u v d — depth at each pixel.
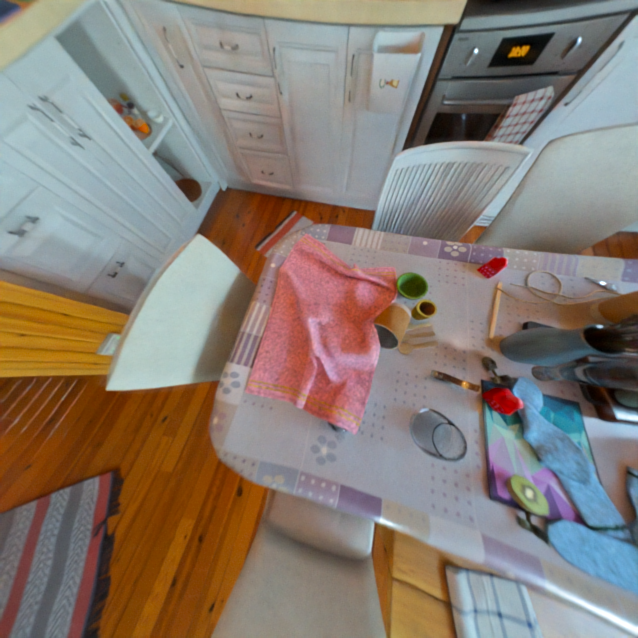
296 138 1.247
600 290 0.529
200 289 0.543
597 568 0.364
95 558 0.974
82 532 1.006
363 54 0.905
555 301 0.529
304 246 0.608
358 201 1.599
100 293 1.058
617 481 0.405
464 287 0.553
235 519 0.990
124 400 1.199
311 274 0.582
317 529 0.580
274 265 0.591
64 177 0.886
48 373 0.822
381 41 0.859
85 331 0.896
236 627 0.426
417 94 0.966
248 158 1.445
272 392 0.473
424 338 0.508
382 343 0.492
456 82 0.912
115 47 1.065
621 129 0.563
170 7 0.947
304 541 0.595
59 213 0.889
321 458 0.426
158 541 0.980
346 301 0.546
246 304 0.702
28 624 0.928
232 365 0.492
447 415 0.446
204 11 0.924
